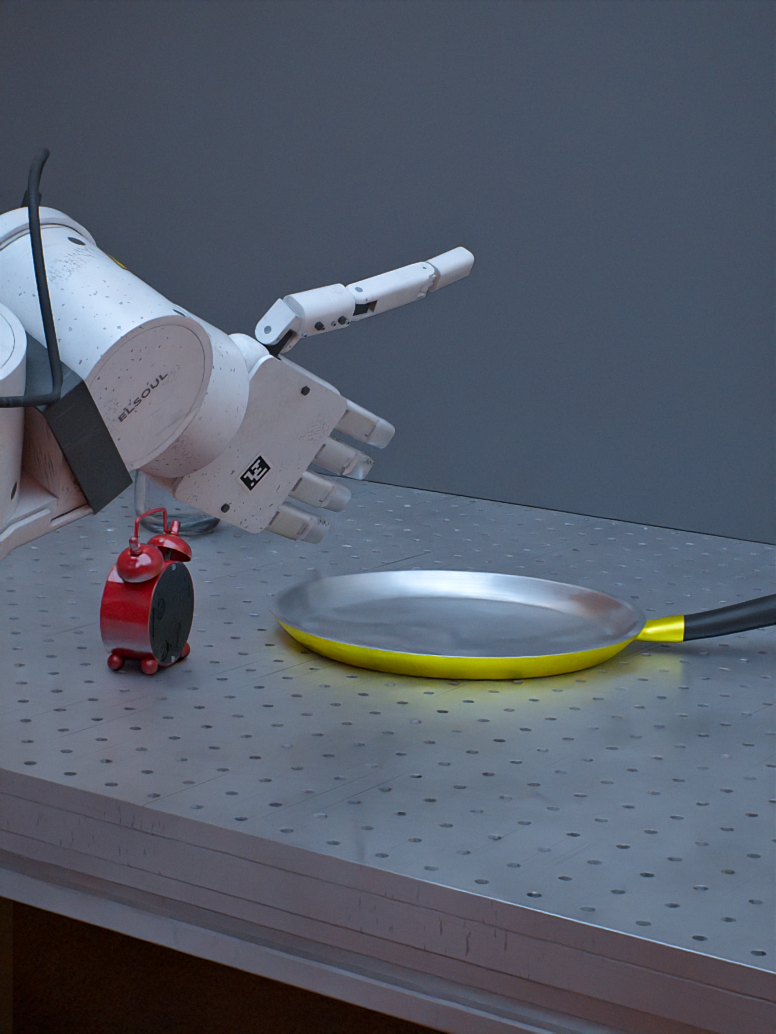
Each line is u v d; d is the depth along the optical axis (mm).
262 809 1042
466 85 1759
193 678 1256
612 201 1704
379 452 1851
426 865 977
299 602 1398
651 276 1694
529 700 1241
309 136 1846
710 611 1350
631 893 953
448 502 1786
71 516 961
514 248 1756
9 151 2026
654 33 1666
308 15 1830
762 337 1652
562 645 1347
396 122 1799
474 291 1781
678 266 1681
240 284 1905
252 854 1010
